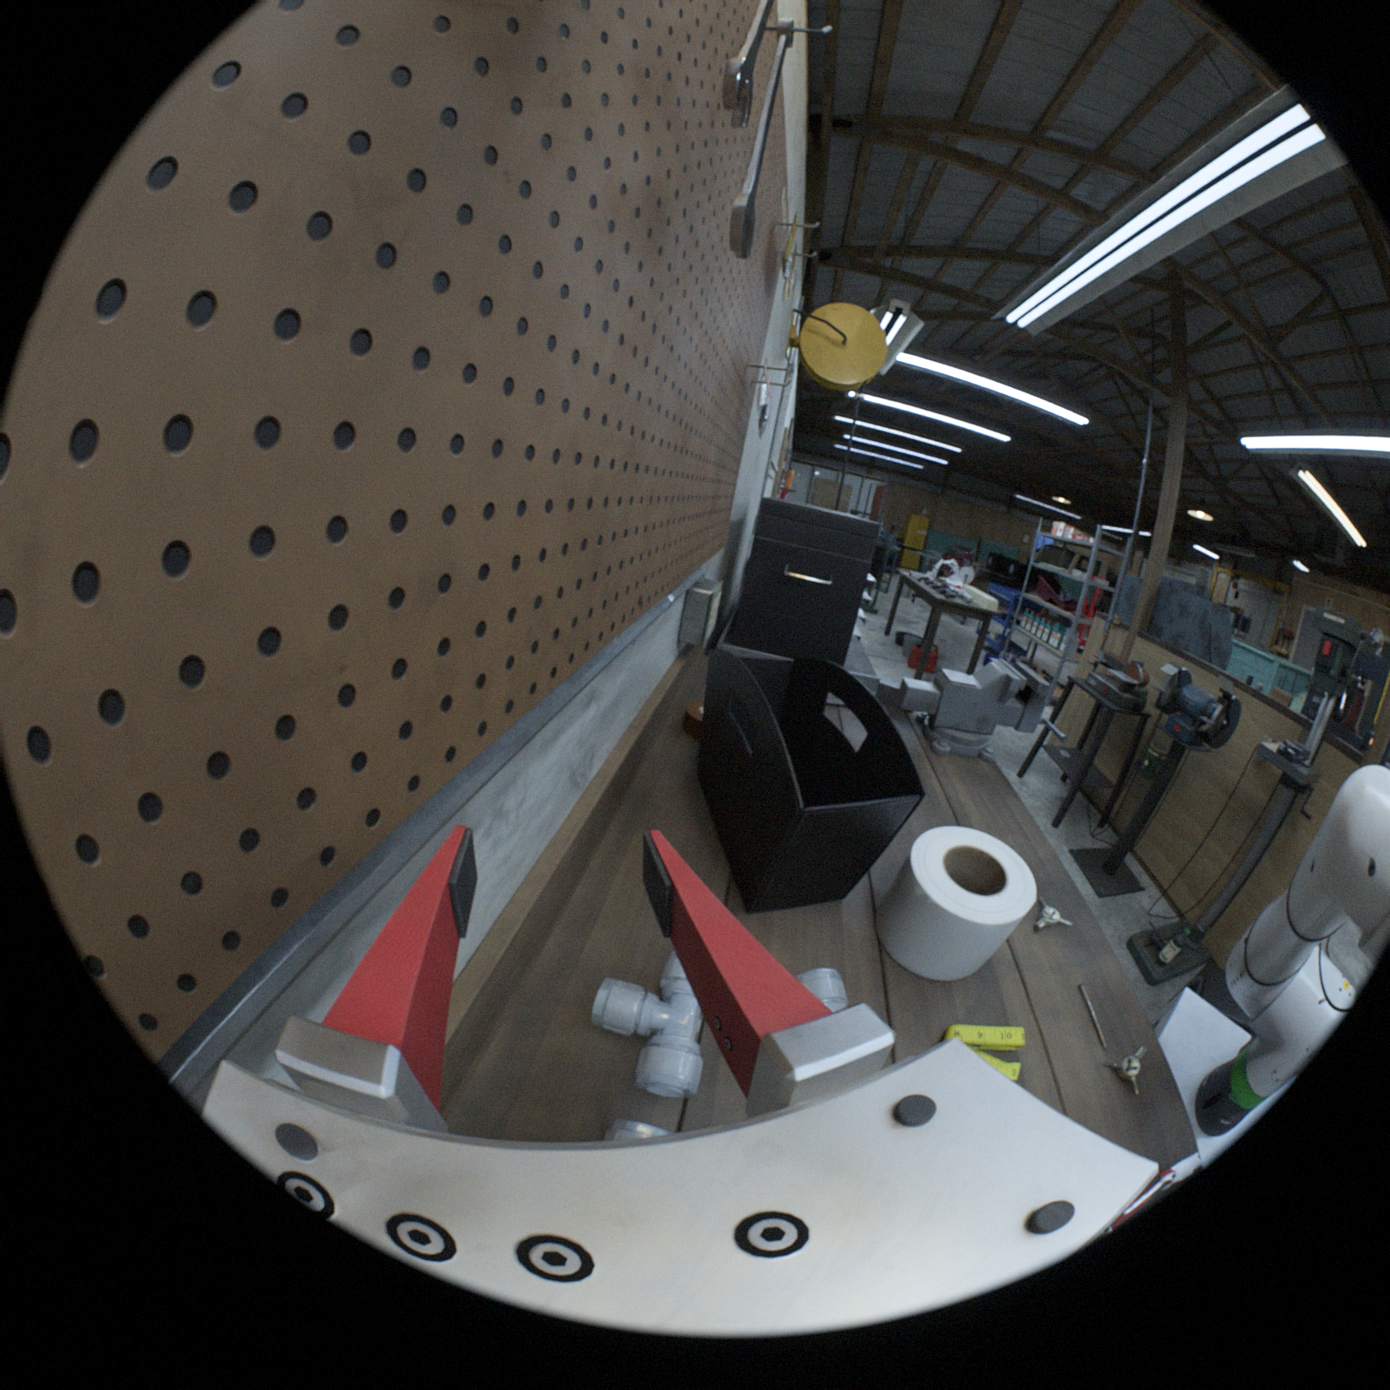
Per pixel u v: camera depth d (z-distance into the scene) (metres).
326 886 0.087
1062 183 2.034
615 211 0.182
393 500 0.114
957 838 0.425
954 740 0.835
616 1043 0.235
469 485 0.151
